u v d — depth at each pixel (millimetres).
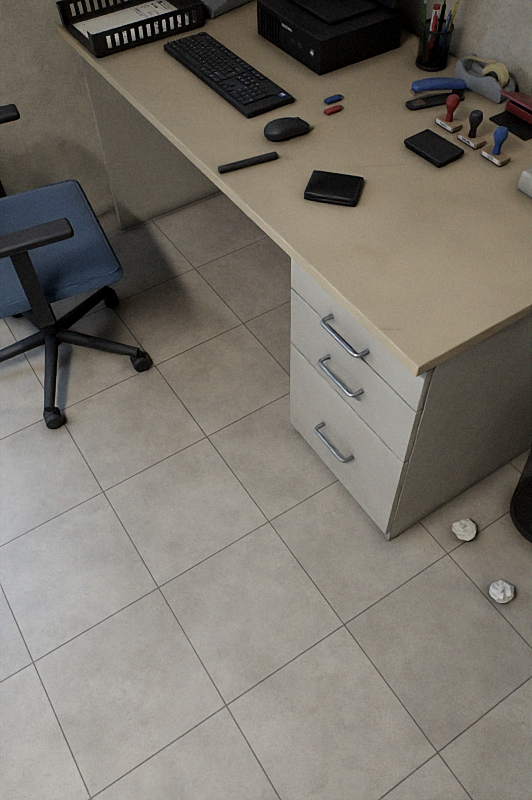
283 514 1794
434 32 1667
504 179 1449
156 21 1849
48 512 1815
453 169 1476
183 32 1917
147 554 1733
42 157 2322
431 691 1512
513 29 1617
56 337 2058
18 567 1720
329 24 1718
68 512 1814
